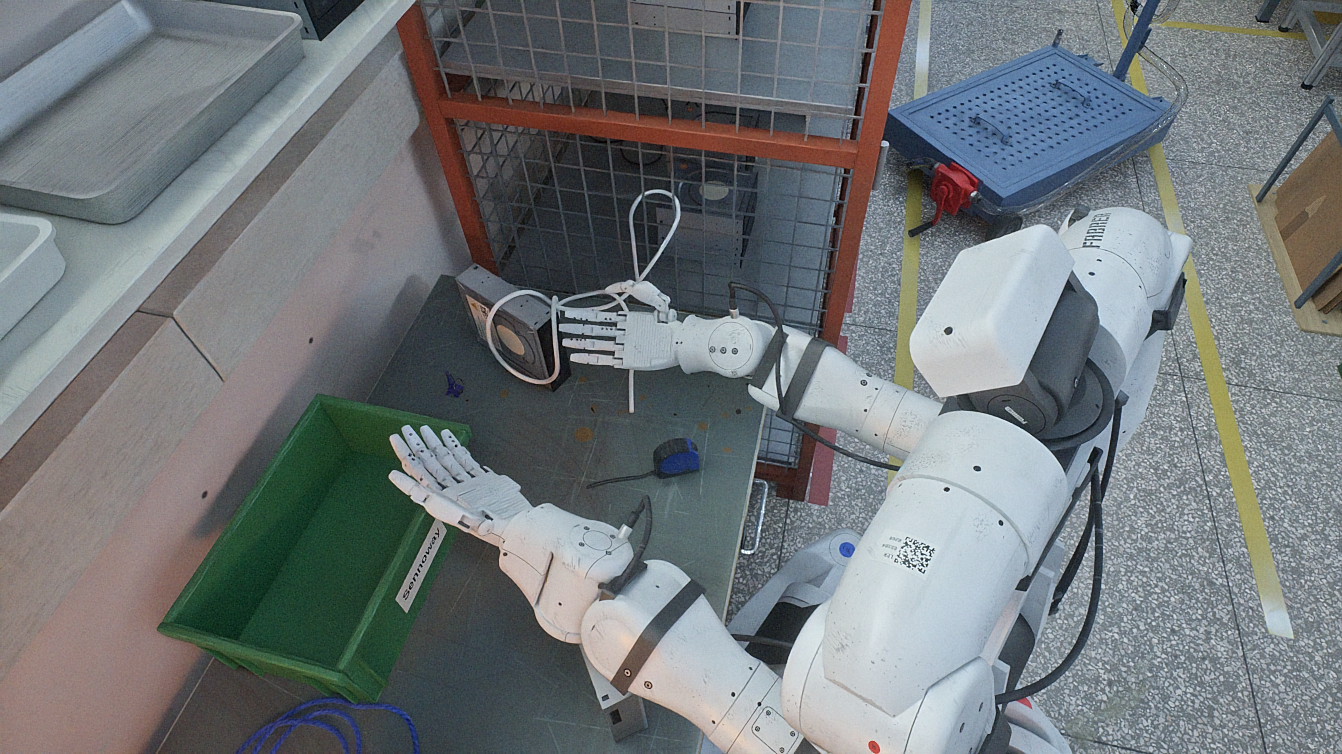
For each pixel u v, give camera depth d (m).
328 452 1.047
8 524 0.672
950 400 0.897
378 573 0.988
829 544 1.404
